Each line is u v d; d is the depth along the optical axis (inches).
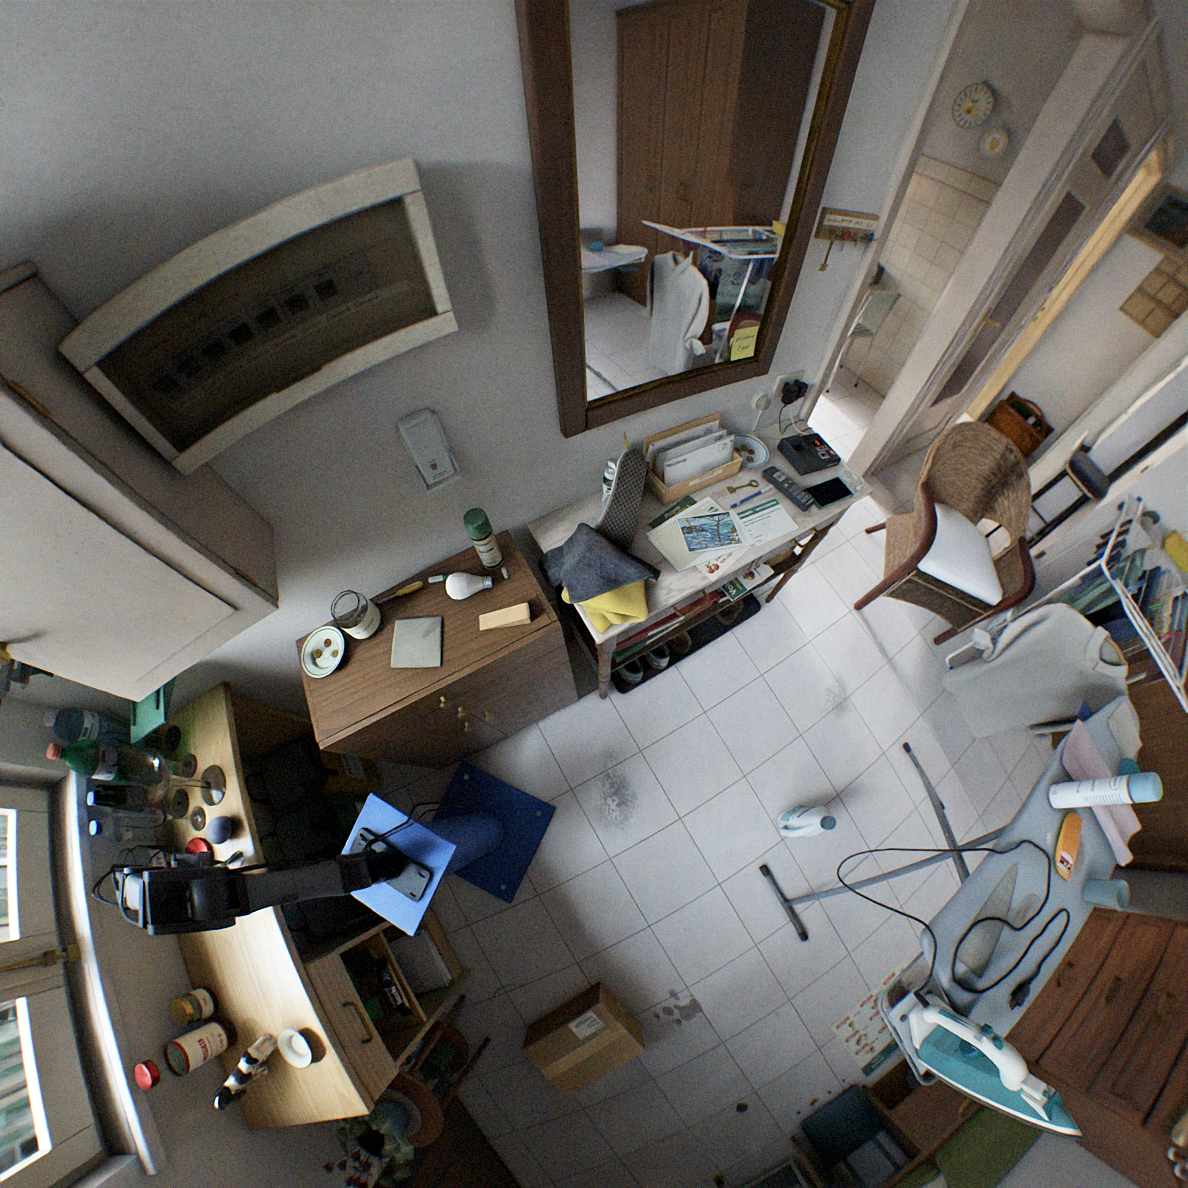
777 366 34.83
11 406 5.18
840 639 64.22
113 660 14.65
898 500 77.19
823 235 21.48
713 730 59.34
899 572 53.19
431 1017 31.45
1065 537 49.83
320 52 5.57
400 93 8.05
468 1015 42.17
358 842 27.51
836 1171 24.13
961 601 50.11
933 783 52.19
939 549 49.29
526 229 16.02
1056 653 33.73
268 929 22.28
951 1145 16.44
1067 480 53.78
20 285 4.84
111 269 7.27
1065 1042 16.95
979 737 49.43
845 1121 29.00
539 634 32.50
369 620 31.23
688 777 56.64
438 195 12.68
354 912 45.90
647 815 54.66
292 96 6.41
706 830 53.19
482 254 16.31
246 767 44.11
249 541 19.52
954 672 51.75
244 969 20.47
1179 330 26.69
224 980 19.74
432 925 46.46
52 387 6.61
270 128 6.97
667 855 52.04
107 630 13.27
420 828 28.43
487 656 31.94
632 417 32.86
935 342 46.06
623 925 48.04
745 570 41.21
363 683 31.19
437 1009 33.34
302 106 6.88
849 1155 25.54
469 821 43.82
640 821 54.35
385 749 36.57
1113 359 49.09
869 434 69.55
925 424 72.49
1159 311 33.19
